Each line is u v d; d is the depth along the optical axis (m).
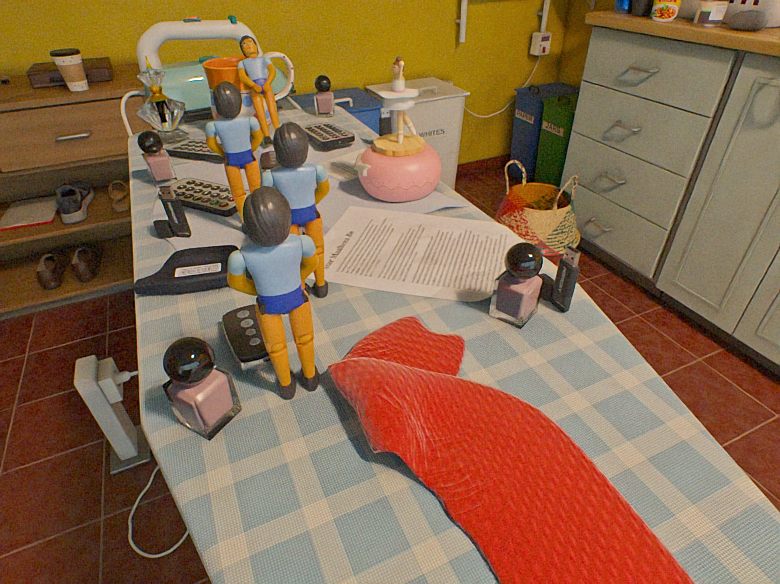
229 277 0.262
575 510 0.252
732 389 1.456
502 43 2.442
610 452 0.285
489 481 0.266
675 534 0.246
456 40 2.331
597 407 0.312
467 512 0.254
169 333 0.380
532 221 1.738
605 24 1.617
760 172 1.323
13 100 1.423
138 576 1.063
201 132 0.779
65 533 1.144
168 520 1.164
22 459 1.312
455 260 0.456
